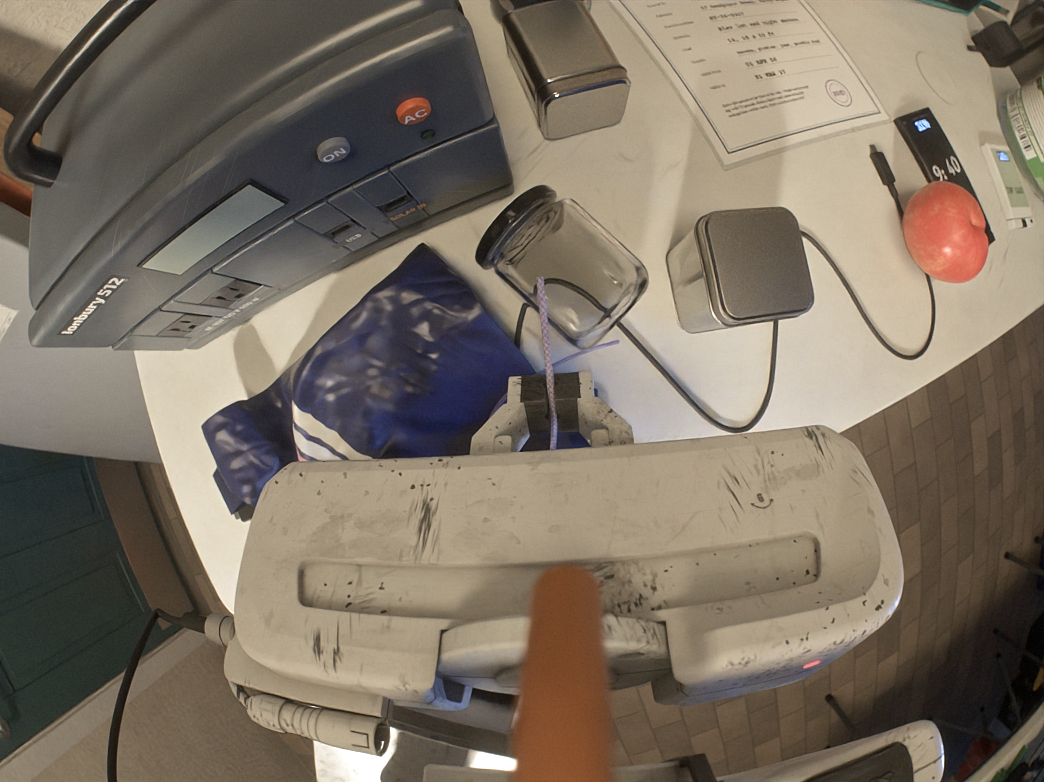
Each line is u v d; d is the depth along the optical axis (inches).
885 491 39.54
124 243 5.53
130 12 3.36
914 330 11.32
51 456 31.04
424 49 4.98
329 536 4.85
